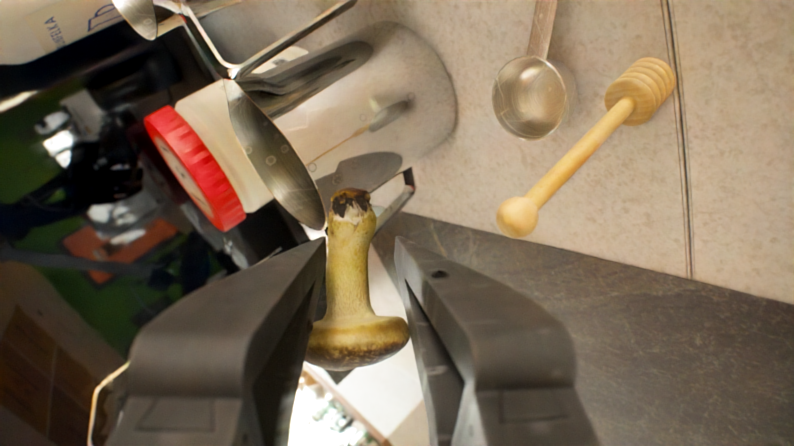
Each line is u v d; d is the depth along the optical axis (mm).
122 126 385
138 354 66
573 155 135
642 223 217
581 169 226
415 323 119
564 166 132
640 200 210
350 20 292
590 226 246
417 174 351
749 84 143
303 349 116
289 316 97
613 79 182
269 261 110
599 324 291
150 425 62
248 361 70
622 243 235
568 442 64
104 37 365
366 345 124
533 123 213
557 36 190
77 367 387
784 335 187
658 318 246
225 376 67
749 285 189
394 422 2324
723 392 239
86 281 383
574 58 190
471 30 223
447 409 101
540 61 199
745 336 205
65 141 357
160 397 66
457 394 104
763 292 185
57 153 355
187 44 414
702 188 181
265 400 99
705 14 140
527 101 215
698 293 213
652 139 186
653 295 238
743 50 138
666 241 212
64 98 352
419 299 111
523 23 198
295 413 5833
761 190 161
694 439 285
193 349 67
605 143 205
